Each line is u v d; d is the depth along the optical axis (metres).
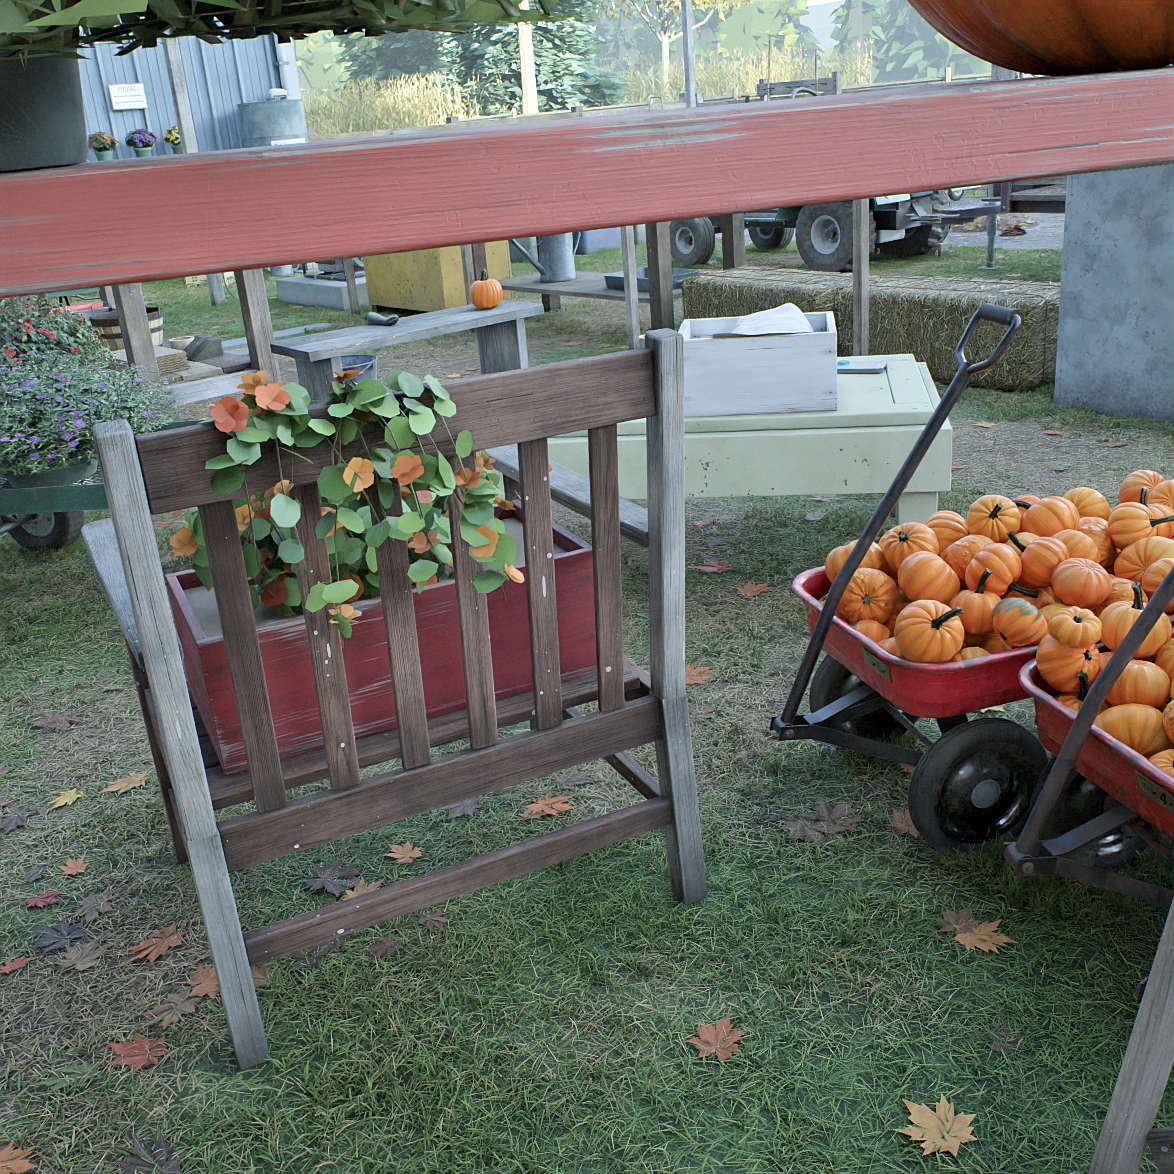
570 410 1.495
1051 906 1.714
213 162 0.409
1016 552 1.937
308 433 1.345
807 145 0.470
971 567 1.869
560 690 1.664
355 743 1.656
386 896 1.622
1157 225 3.862
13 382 3.032
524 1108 1.475
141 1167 1.435
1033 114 0.495
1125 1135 1.017
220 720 1.575
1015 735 1.810
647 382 1.529
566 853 1.729
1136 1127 1.021
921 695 1.764
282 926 1.576
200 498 1.335
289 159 0.416
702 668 2.564
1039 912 1.720
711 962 1.692
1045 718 1.644
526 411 1.470
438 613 1.663
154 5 0.265
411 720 1.577
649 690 1.785
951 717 1.899
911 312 4.774
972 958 1.661
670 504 1.603
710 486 2.791
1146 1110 1.023
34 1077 1.595
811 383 2.728
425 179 0.431
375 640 1.635
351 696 1.644
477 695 1.607
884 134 0.478
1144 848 1.815
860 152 0.477
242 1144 1.449
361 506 1.714
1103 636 1.698
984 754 1.829
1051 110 0.496
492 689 1.613
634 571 3.123
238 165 0.411
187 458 1.316
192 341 5.058
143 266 0.412
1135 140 0.513
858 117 0.472
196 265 0.417
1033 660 1.711
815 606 1.956
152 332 5.117
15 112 0.442
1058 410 4.247
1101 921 1.702
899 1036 1.532
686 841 1.798
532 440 1.495
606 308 7.234
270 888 1.948
